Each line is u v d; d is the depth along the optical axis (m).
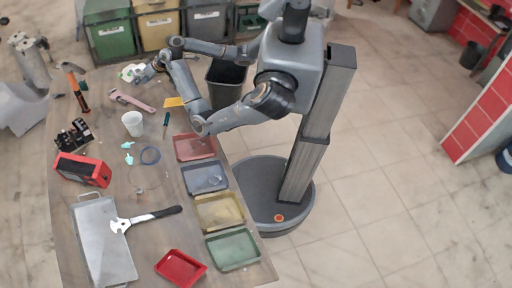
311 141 1.362
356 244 2.030
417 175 2.383
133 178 1.259
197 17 2.737
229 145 2.425
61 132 1.361
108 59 2.821
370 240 2.050
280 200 1.887
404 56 3.290
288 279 1.869
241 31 3.106
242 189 1.933
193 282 0.971
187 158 1.290
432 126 2.703
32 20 3.373
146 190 1.233
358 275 1.901
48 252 1.805
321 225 2.100
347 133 2.574
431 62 3.290
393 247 2.024
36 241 1.836
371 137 2.569
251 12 3.294
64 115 1.420
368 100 2.817
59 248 1.050
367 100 2.816
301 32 0.974
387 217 2.160
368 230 2.093
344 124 2.627
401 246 2.030
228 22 3.216
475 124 2.162
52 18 3.386
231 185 1.276
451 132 2.427
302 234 2.055
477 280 1.869
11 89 2.180
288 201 1.886
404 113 2.764
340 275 1.898
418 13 3.609
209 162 1.296
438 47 3.508
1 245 1.769
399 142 2.562
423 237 2.075
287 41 1.002
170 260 1.071
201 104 1.202
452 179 2.382
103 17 2.402
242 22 3.010
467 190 2.327
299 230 2.070
